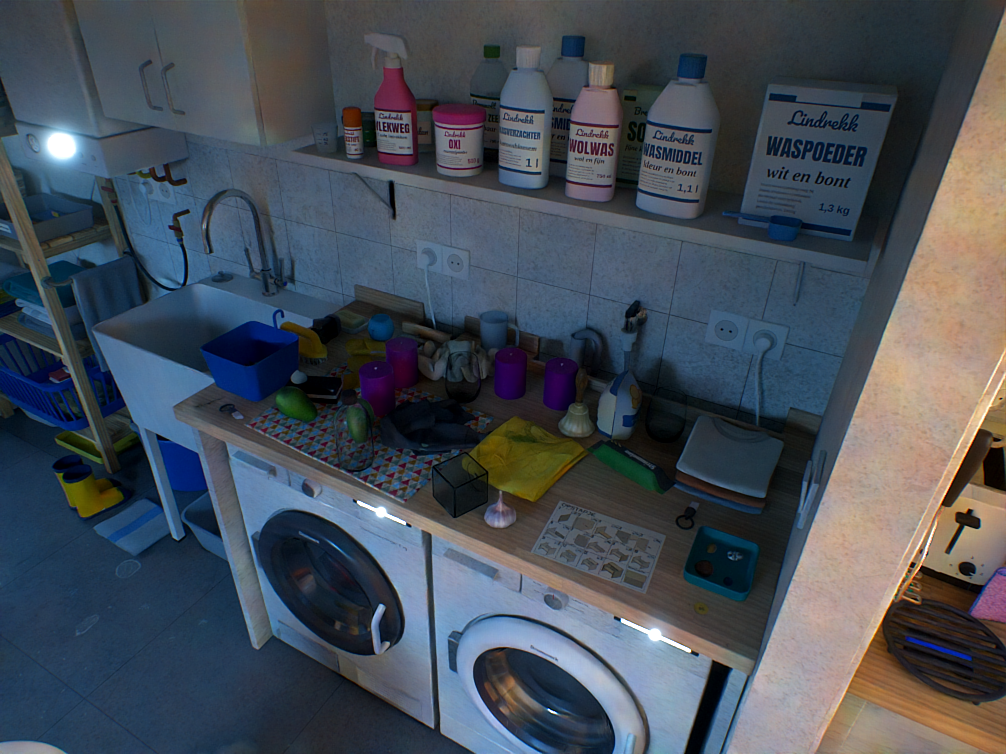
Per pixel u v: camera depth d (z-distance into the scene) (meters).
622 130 1.330
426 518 1.272
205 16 1.485
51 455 2.815
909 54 1.129
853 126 1.066
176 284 2.485
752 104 1.279
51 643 2.067
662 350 1.615
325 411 1.546
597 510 1.298
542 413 1.565
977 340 0.629
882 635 1.073
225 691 1.947
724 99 1.299
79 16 1.684
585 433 1.489
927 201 0.639
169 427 2.007
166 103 1.676
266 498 1.701
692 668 1.215
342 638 1.779
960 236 0.597
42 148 2.006
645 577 1.161
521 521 1.269
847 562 0.807
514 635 1.378
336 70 1.706
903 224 0.869
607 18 1.334
